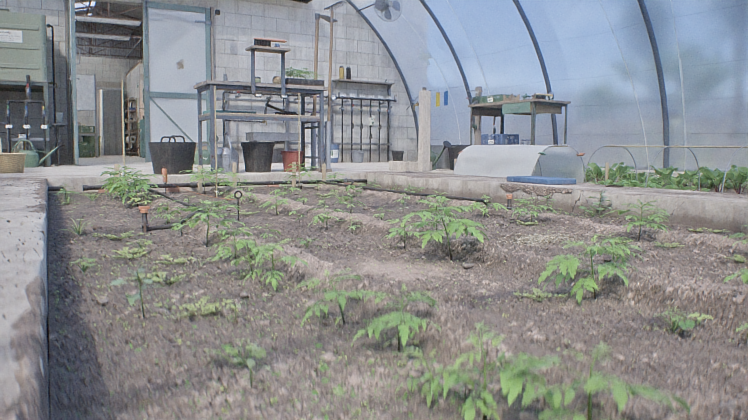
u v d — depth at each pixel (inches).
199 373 32.00
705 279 55.78
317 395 29.72
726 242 72.74
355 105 372.65
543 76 288.62
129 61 701.17
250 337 38.13
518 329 43.30
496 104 278.66
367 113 382.26
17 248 45.14
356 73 375.36
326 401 29.00
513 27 289.17
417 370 33.06
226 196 147.11
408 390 29.99
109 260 63.12
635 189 125.73
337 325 42.00
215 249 73.18
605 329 41.59
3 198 92.16
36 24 251.01
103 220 99.72
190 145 183.39
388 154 379.94
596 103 269.73
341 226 97.11
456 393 29.15
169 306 46.26
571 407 27.44
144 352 35.93
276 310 45.53
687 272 59.15
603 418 25.74
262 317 43.52
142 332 38.89
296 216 112.62
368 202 135.36
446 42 333.20
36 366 20.86
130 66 702.11
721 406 28.27
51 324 40.38
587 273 55.38
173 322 40.72
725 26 205.77
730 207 95.59
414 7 332.75
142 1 306.74
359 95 377.87
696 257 68.45
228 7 330.32
